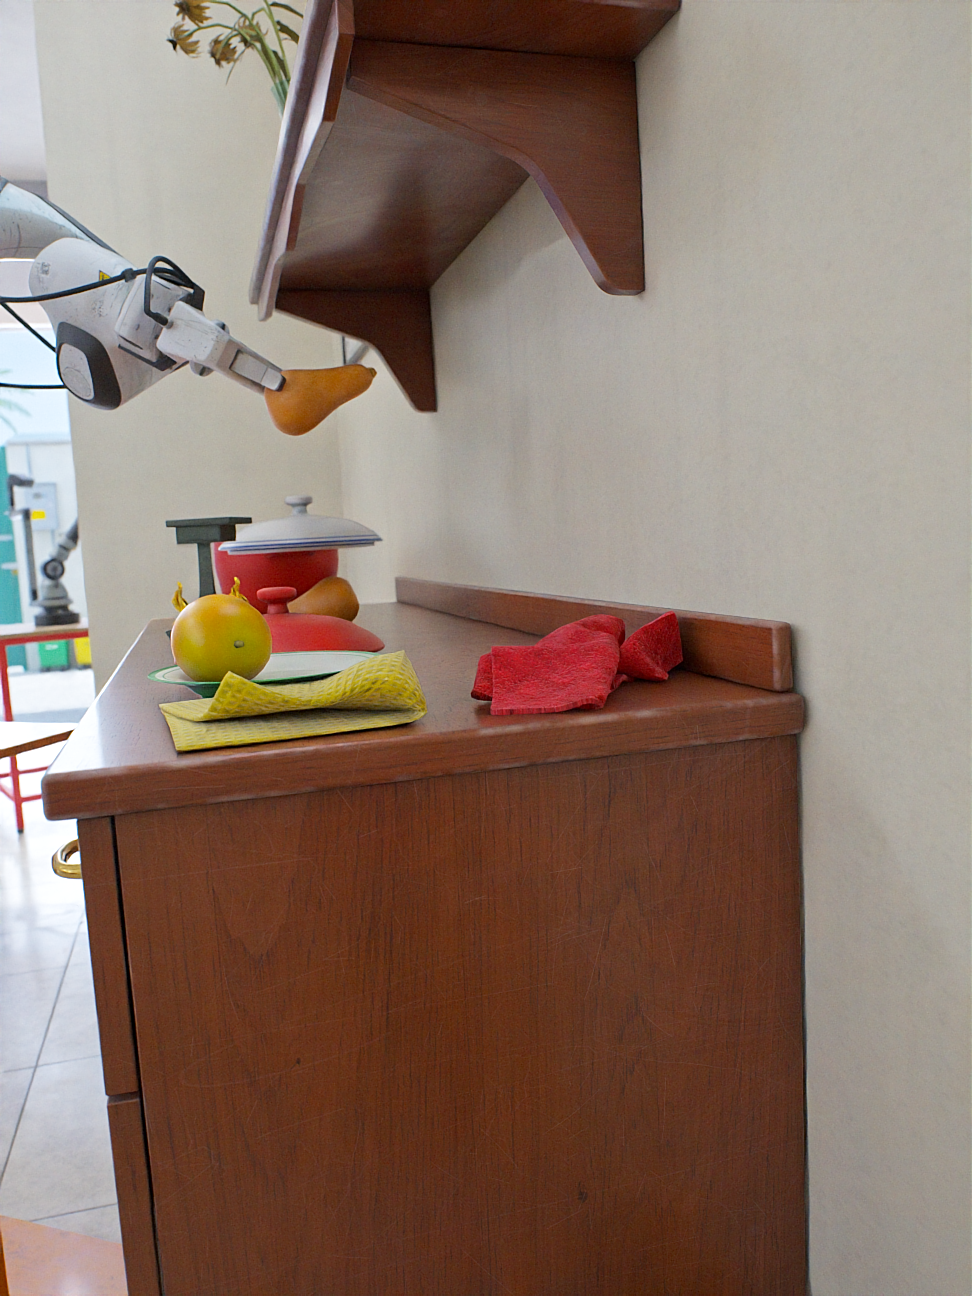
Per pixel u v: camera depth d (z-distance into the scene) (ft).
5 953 8.283
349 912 1.907
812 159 1.943
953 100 1.581
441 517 5.105
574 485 3.303
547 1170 2.071
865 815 1.958
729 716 2.048
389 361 4.916
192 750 1.848
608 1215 2.120
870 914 1.967
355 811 1.893
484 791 1.960
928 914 1.802
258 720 2.008
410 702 1.991
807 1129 2.249
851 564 1.936
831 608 2.010
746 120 2.151
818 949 2.151
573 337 3.204
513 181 3.475
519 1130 2.045
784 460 2.126
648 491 2.772
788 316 2.067
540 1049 2.042
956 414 1.637
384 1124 1.964
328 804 1.878
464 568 4.749
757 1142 2.206
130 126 7.696
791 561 2.132
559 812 2.007
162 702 2.469
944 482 1.677
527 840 1.993
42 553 29.531
